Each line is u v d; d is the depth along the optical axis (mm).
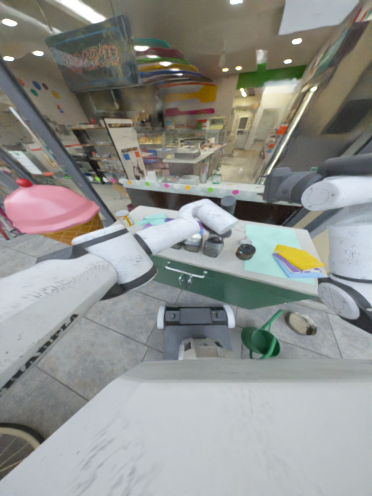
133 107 6903
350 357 904
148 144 6056
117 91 6560
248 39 3221
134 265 192
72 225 783
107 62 644
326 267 1145
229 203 302
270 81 5247
